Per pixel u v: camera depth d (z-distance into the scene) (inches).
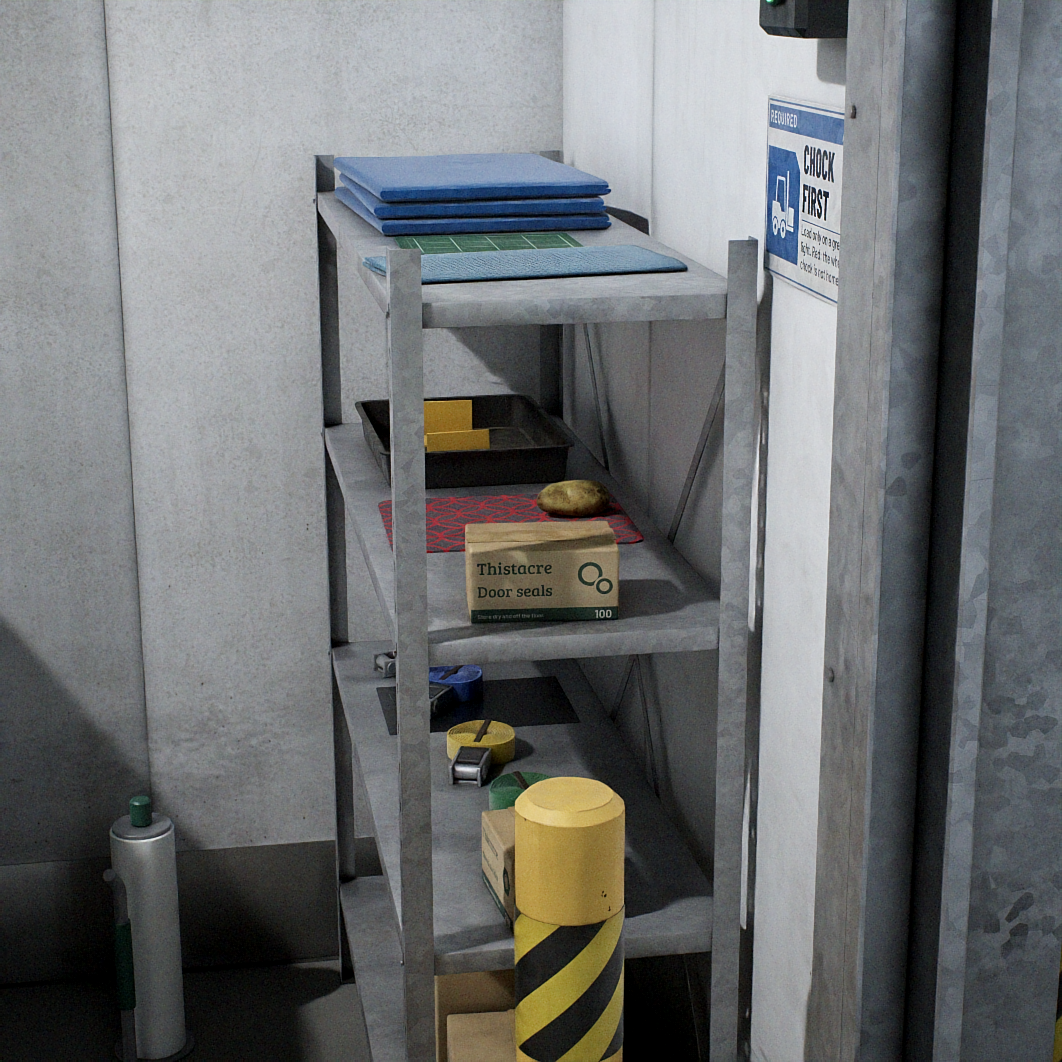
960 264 64.87
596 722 124.53
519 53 134.29
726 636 93.32
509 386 140.29
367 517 112.06
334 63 132.33
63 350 134.19
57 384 134.72
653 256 97.31
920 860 71.31
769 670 93.02
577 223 110.43
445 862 105.01
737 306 89.16
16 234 131.65
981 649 66.96
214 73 131.15
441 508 113.43
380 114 133.74
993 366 64.33
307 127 133.12
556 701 128.02
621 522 110.41
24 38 128.50
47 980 145.99
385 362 138.28
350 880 144.05
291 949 148.69
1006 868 70.81
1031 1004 72.52
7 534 136.82
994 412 64.76
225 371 136.49
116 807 143.44
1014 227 64.49
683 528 108.03
